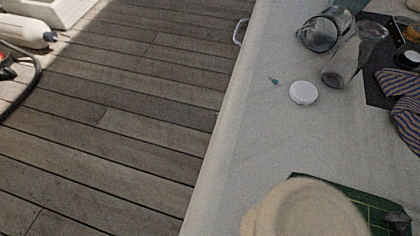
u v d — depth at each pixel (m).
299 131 0.346
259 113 0.366
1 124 1.122
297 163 0.317
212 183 0.306
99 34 1.499
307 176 0.304
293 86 0.381
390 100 0.379
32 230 0.829
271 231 0.118
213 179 0.309
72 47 1.431
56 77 1.281
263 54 0.444
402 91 0.376
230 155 0.326
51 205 0.880
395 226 0.253
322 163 0.316
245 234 0.207
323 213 0.124
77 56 1.380
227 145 0.337
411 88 0.386
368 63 0.429
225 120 0.373
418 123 0.335
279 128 0.349
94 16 1.623
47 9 1.387
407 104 0.349
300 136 0.341
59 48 1.429
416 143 0.329
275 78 0.408
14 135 1.068
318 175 0.307
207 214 0.283
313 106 0.372
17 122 1.110
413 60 0.405
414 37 0.457
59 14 1.429
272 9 0.534
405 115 0.337
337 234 0.118
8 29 1.293
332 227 0.120
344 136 0.340
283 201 0.125
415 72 0.414
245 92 0.392
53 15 1.421
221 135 0.356
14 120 1.117
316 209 0.125
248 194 0.294
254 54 0.447
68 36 1.497
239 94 0.392
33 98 1.196
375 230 0.265
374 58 0.437
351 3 0.469
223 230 0.270
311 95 0.369
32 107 1.162
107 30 1.522
